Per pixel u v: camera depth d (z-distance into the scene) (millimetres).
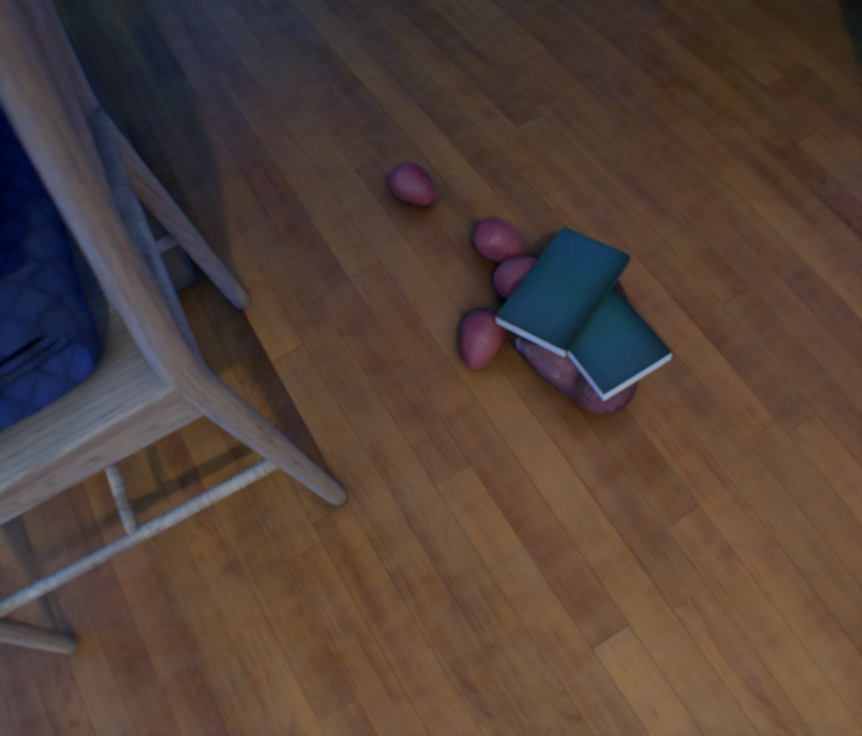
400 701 855
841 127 1177
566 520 934
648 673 836
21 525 1010
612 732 811
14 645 929
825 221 1094
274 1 1489
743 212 1117
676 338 1032
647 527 917
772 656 825
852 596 843
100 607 944
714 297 1054
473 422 1009
